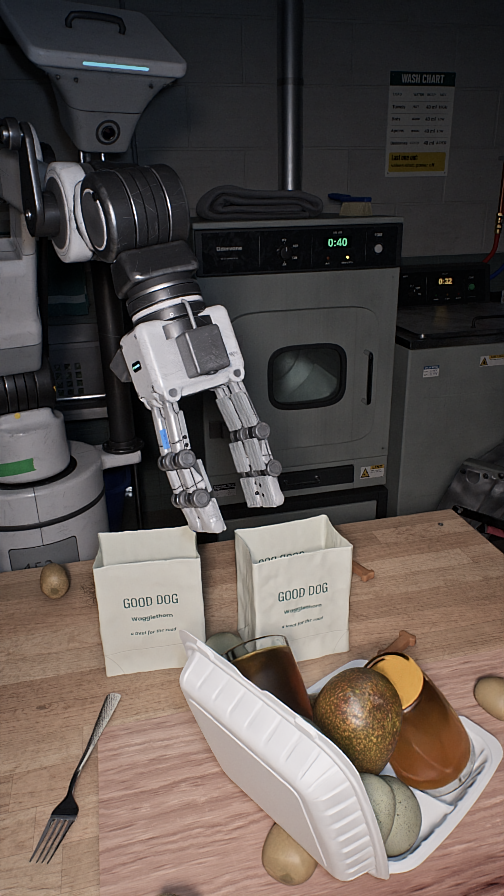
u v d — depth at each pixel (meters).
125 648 0.738
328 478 2.259
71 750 0.645
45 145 0.894
